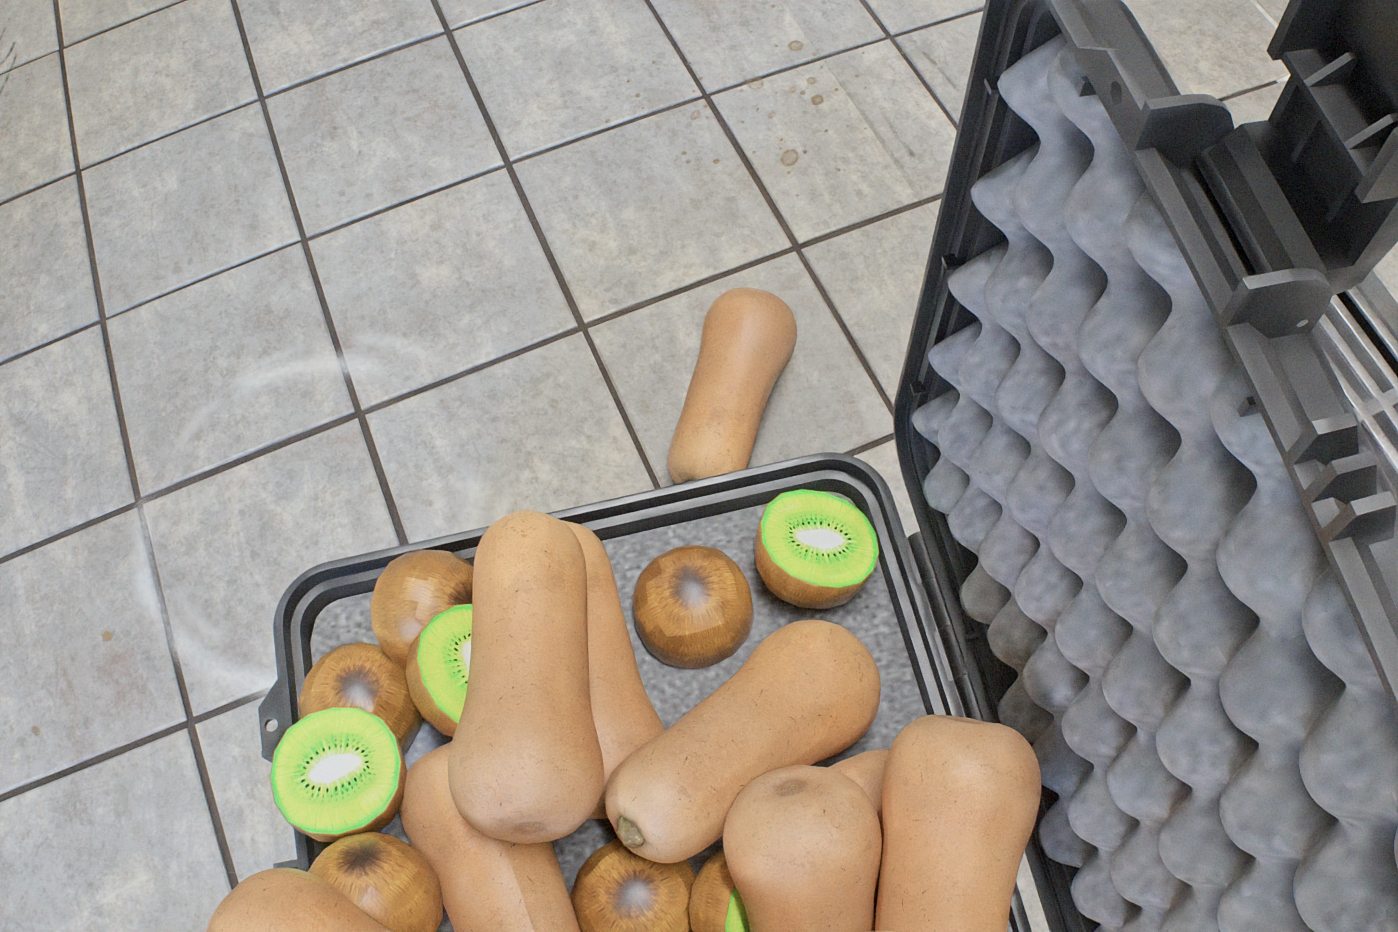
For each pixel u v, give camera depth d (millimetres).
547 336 785
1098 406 370
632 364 773
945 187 415
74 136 885
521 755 420
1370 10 226
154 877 630
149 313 801
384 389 768
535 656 447
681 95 877
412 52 906
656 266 807
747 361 712
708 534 578
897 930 412
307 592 556
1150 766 372
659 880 475
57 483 743
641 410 758
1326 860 264
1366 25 228
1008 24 343
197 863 634
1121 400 343
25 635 695
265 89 894
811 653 490
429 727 538
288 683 525
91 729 668
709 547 554
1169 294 299
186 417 763
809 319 786
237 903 384
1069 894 468
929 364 506
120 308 804
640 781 441
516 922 453
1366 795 246
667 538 578
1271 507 273
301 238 829
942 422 520
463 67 900
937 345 482
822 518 548
